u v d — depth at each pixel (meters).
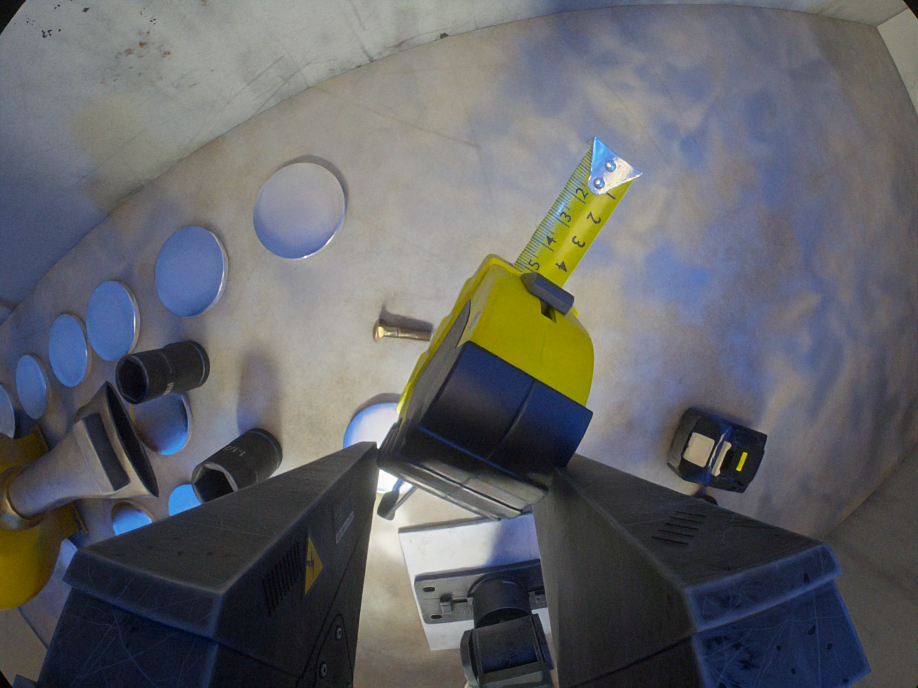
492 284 0.099
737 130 0.358
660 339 0.383
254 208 0.339
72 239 0.323
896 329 0.404
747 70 0.348
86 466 0.205
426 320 0.371
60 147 0.195
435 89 0.342
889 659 0.193
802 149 0.363
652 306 0.379
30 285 0.329
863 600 0.295
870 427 0.422
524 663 0.256
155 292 0.352
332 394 0.375
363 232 0.358
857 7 0.282
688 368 0.389
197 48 0.205
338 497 0.075
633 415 0.392
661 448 0.399
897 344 0.408
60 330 0.338
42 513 0.218
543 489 0.089
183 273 0.342
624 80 0.348
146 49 0.174
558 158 0.357
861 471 0.431
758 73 0.348
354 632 0.076
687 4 0.334
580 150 0.356
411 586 0.406
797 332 0.392
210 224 0.348
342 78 0.336
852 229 0.380
